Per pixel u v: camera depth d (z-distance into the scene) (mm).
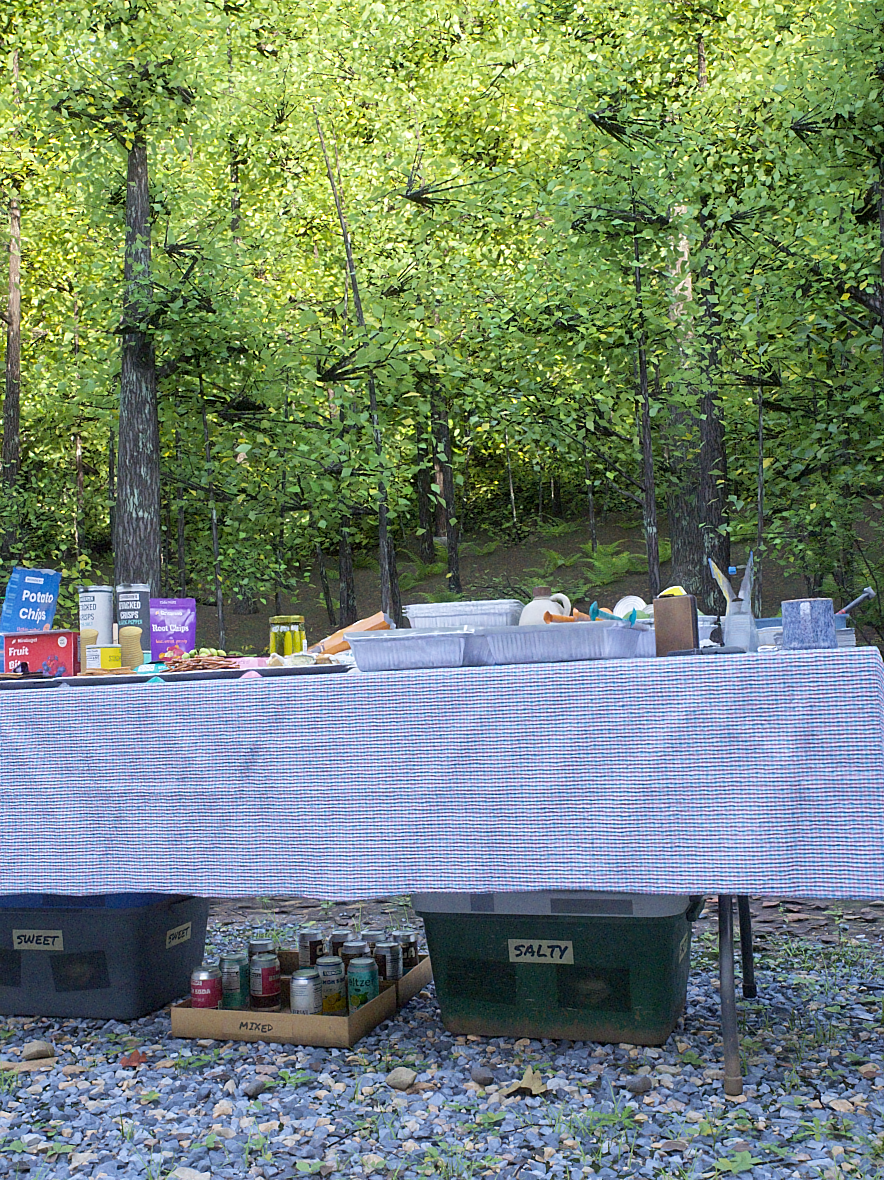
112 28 11580
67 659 2730
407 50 20128
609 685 1966
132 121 11911
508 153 27983
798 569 11672
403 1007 2582
